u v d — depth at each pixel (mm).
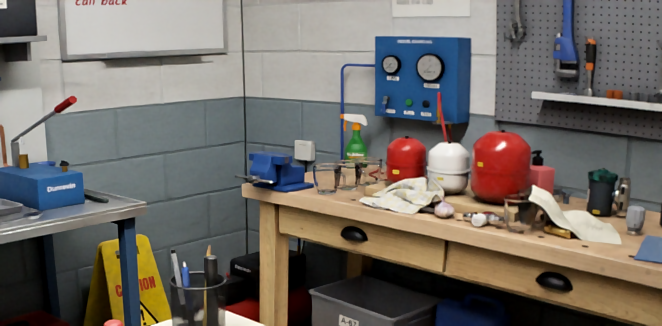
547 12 2008
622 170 1974
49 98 2652
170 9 2850
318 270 3120
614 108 1924
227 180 3274
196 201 3195
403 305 2629
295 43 2898
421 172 2122
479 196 1920
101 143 2835
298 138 3026
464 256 1880
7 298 2754
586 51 1920
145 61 2860
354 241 2179
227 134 3208
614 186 1830
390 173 2152
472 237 1785
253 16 3040
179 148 3069
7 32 2232
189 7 2902
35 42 2526
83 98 2737
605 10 1856
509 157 1819
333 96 2819
